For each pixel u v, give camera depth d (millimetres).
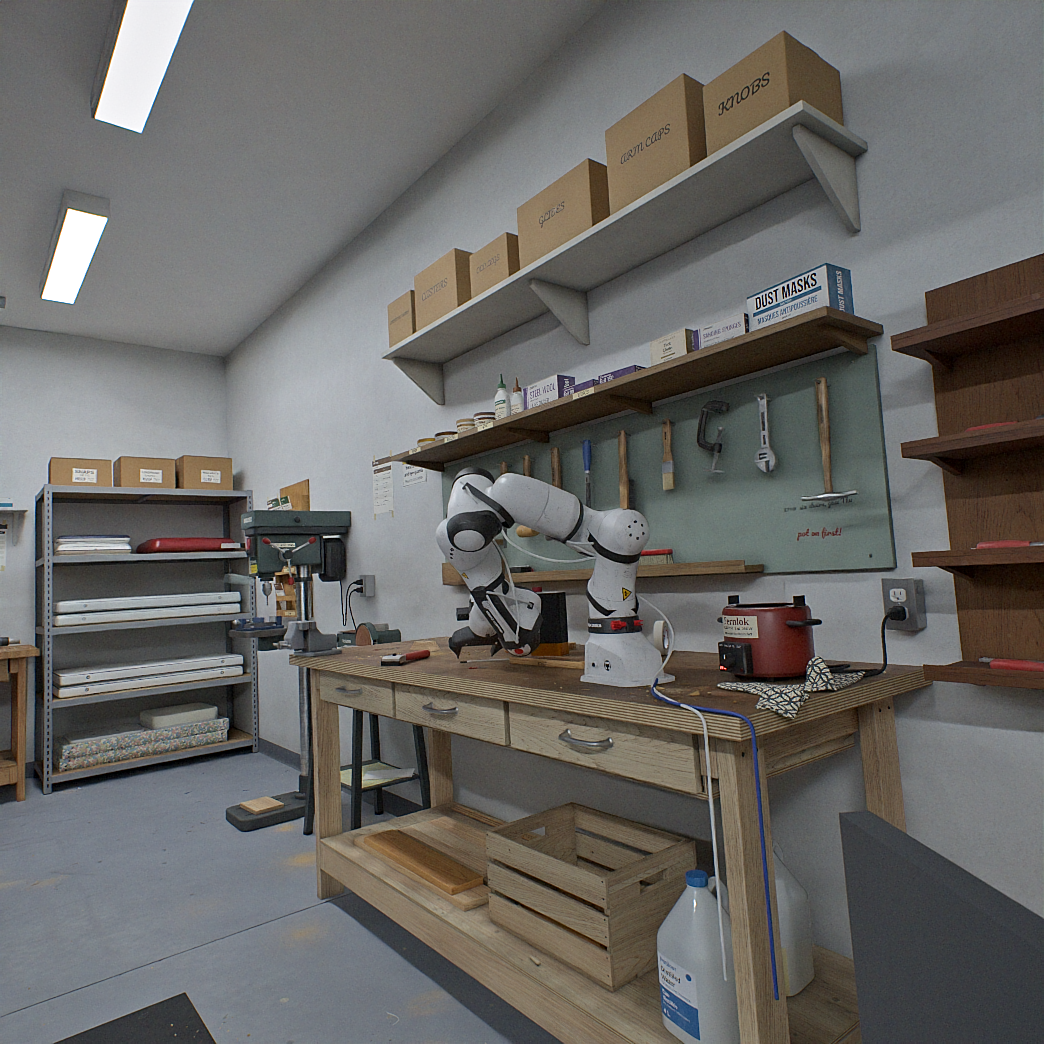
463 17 2438
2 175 3209
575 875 1680
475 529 1555
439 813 2852
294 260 4148
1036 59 1461
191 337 5305
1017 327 1371
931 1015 661
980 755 1526
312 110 2865
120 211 3541
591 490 2419
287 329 4701
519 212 2344
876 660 1693
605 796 2391
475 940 1854
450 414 3152
